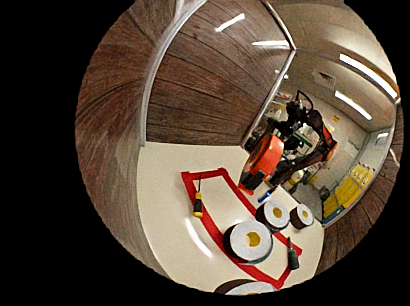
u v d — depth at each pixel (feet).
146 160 0.666
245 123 1.912
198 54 0.757
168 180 0.683
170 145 1.101
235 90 1.339
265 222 0.620
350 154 4.716
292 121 0.955
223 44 0.825
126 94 0.231
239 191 1.047
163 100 0.804
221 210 0.705
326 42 1.798
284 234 0.554
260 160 0.599
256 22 0.762
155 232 0.185
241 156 1.862
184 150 1.195
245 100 1.569
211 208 0.680
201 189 0.827
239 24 0.709
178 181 0.750
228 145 1.975
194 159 1.163
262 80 1.528
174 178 0.749
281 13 1.742
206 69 0.922
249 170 0.624
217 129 1.554
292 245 0.377
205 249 0.268
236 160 1.656
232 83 1.241
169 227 0.303
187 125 1.176
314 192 5.840
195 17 0.423
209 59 0.865
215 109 1.322
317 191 6.180
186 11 0.292
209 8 0.396
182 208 0.529
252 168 0.622
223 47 0.851
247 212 0.790
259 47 1.085
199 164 1.137
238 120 1.741
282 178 1.234
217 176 1.116
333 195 3.796
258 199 1.006
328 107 7.102
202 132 1.398
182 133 1.185
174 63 0.664
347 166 4.717
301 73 6.332
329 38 1.435
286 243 0.421
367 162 2.046
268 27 0.886
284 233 0.568
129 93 0.266
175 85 0.811
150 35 0.165
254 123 2.022
